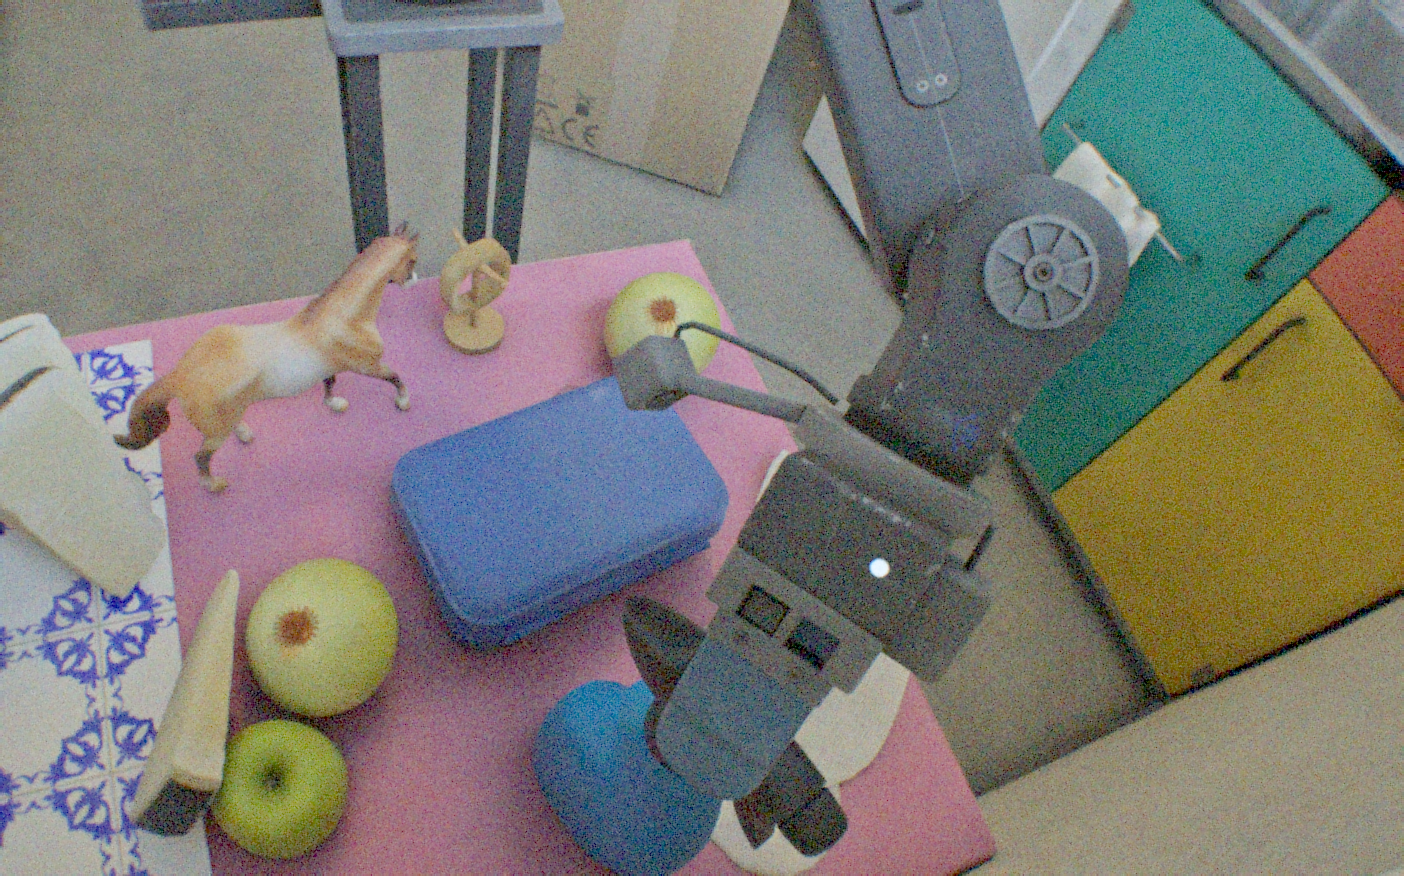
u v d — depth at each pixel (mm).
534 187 1873
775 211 1946
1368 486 959
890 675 581
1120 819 461
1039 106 1351
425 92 1998
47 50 1915
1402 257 866
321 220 1731
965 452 250
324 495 598
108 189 1698
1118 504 1360
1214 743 583
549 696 545
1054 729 1361
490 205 1823
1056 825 556
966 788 550
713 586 258
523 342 697
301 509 590
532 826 502
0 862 442
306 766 442
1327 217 947
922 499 245
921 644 262
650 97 1782
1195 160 1105
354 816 490
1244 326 1090
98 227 1641
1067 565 1540
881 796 540
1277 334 1011
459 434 557
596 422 575
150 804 425
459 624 502
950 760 559
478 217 1019
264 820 425
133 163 1747
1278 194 1002
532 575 508
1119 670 1437
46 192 1672
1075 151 1236
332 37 616
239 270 1631
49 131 1768
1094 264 229
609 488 548
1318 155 939
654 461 564
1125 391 1306
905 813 536
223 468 598
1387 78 1149
